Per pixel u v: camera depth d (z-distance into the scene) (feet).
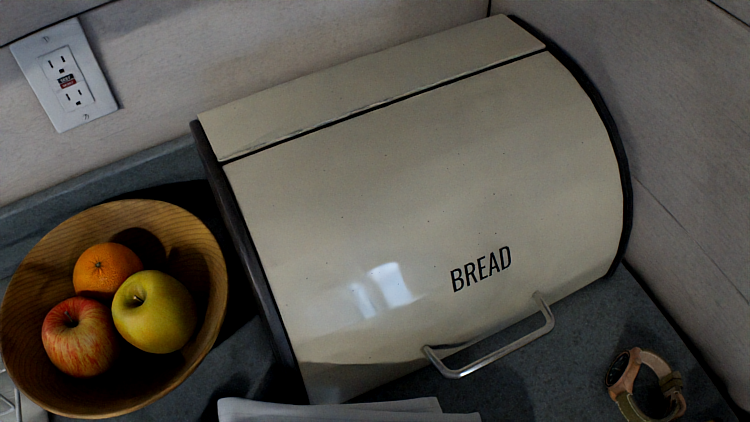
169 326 1.433
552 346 1.353
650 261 1.376
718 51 0.894
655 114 1.178
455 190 1.220
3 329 1.551
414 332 1.273
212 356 1.630
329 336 1.236
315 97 1.415
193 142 1.814
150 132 1.818
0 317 1.573
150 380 1.530
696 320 1.215
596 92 1.230
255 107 1.446
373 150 1.275
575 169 1.216
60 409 1.327
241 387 1.540
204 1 1.500
